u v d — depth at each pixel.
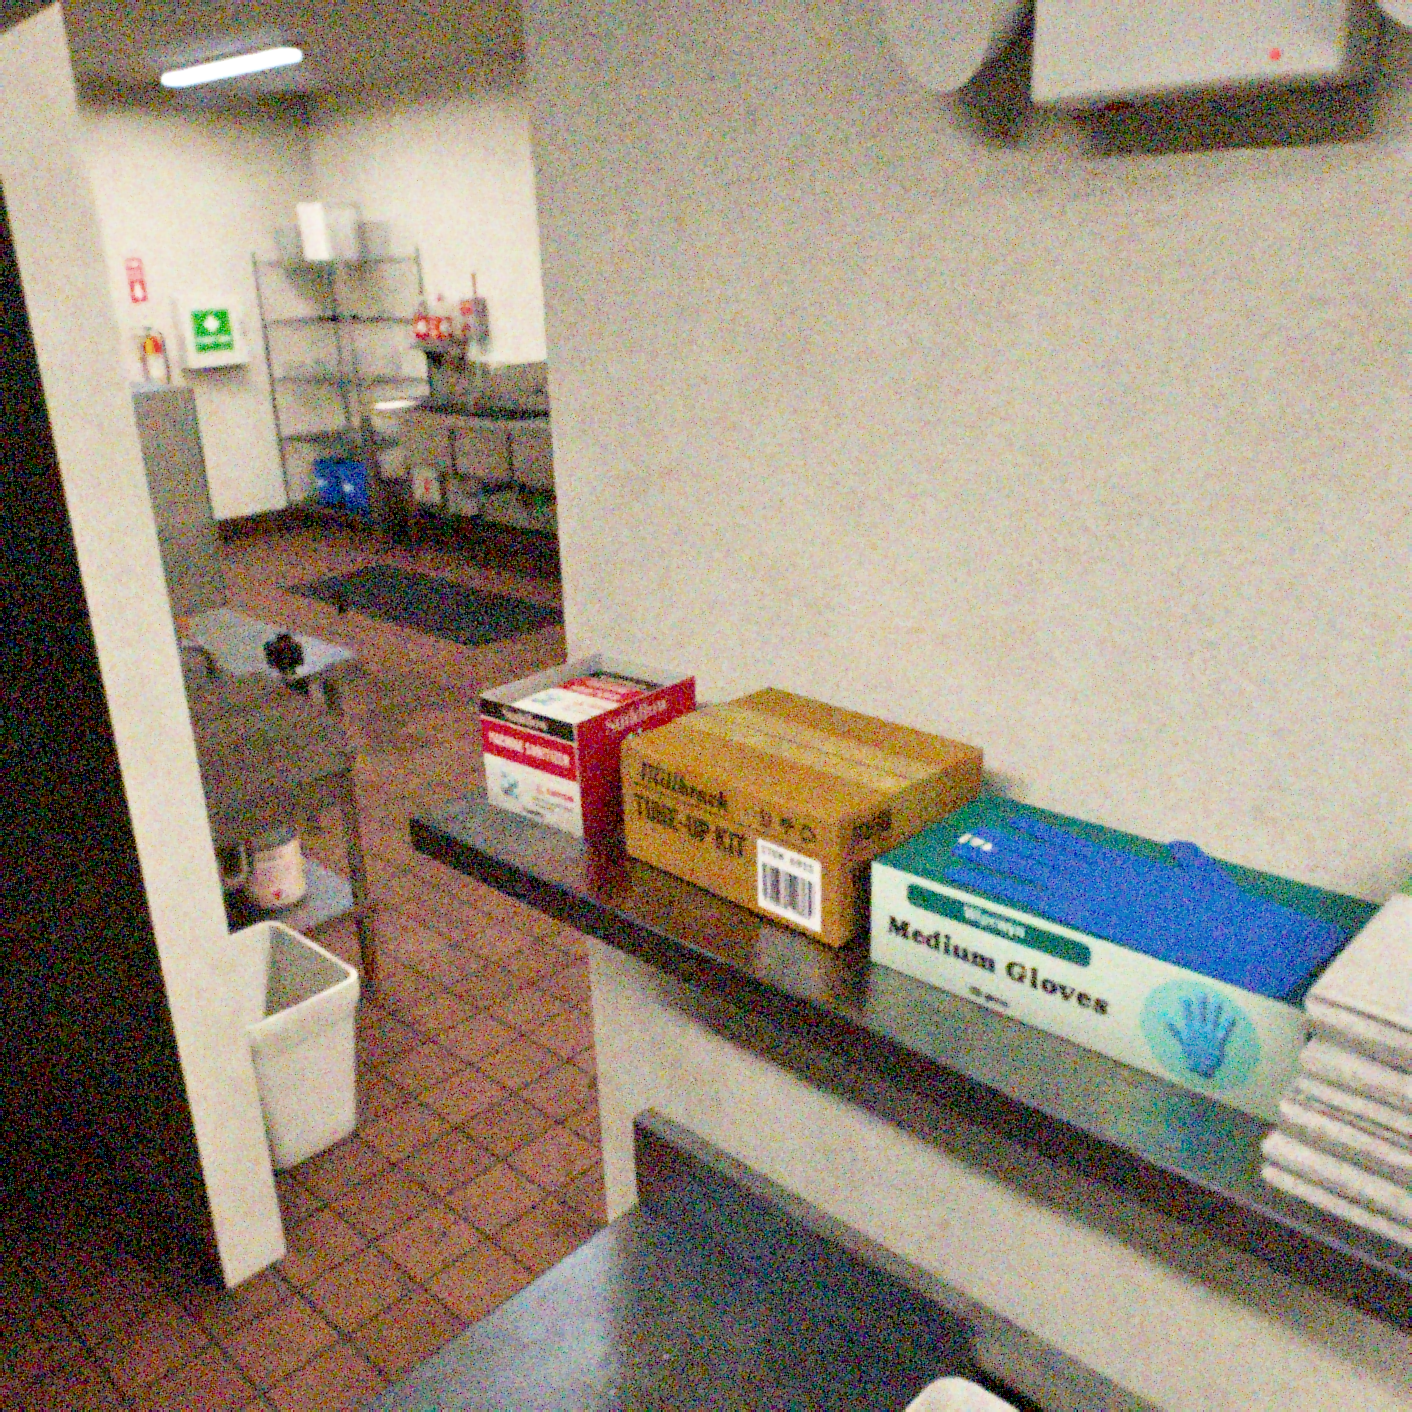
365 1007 3.262
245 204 8.125
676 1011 1.210
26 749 2.333
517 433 6.691
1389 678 0.692
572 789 0.917
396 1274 2.415
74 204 1.804
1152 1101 0.630
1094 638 0.806
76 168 1.796
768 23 0.845
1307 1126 0.555
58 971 2.584
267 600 7.052
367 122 7.864
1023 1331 1.000
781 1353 1.110
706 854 0.833
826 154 0.843
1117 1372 0.959
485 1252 2.460
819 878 0.763
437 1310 2.330
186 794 2.119
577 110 0.982
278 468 8.674
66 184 1.791
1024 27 0.731
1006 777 0.880
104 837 2.175
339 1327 2.301
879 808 0.768
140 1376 2.214
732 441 0.967
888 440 0.871
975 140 0.769
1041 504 0.806
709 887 0.840
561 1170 2.669
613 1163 1.359
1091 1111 0.624
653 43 0.915
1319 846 0.744
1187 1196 0.584
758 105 0.868
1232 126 0.670
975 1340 1.011
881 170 0.818
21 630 2.175
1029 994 0.686
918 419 0.850
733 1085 1.181
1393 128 0.622
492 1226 2.524
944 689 0.896
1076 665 0.820
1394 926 0.585
